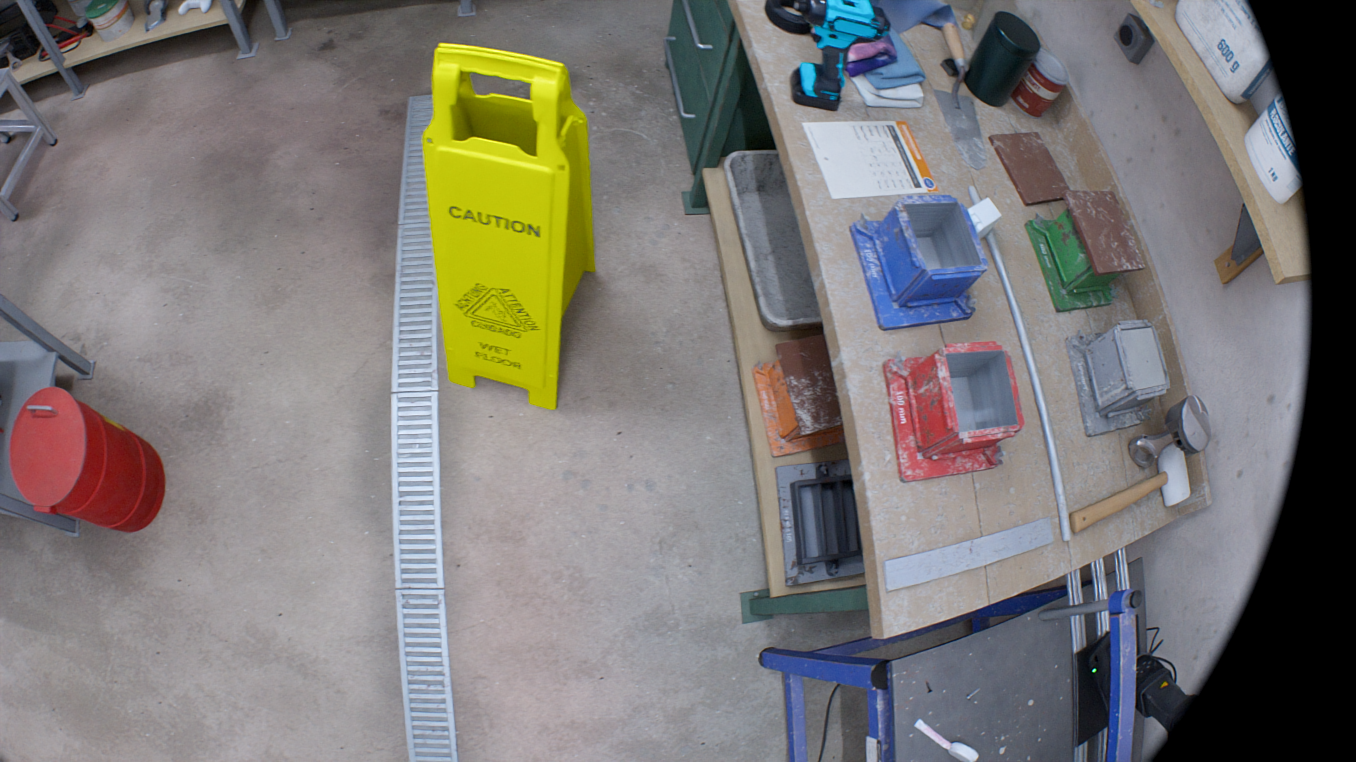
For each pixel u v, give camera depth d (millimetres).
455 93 980
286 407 1674
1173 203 801
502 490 1606
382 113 2099
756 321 1593
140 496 1422
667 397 1717
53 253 1860
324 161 2015
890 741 749
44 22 1905
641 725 1357
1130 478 770
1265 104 518
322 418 1666
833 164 995
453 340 1548
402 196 1955
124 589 1414
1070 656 738
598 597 1498
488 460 1637
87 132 2097
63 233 1895
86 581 1406
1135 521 738
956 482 782
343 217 1926
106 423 1353
